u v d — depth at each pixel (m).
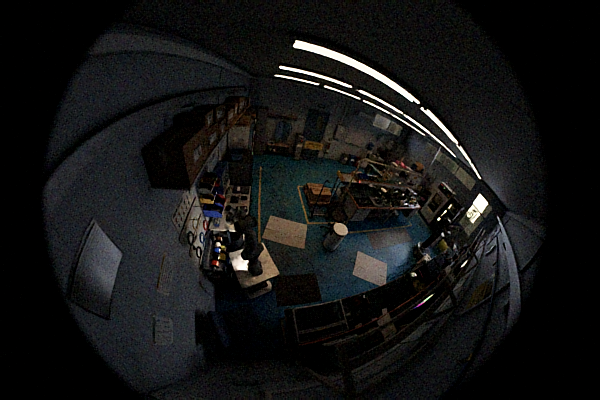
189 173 0.677
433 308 0.522
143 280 0.438
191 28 0.303
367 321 1.311
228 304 1.769
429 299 0.962
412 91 0.796
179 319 0.667
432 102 0.742
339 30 0.383
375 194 3.424
